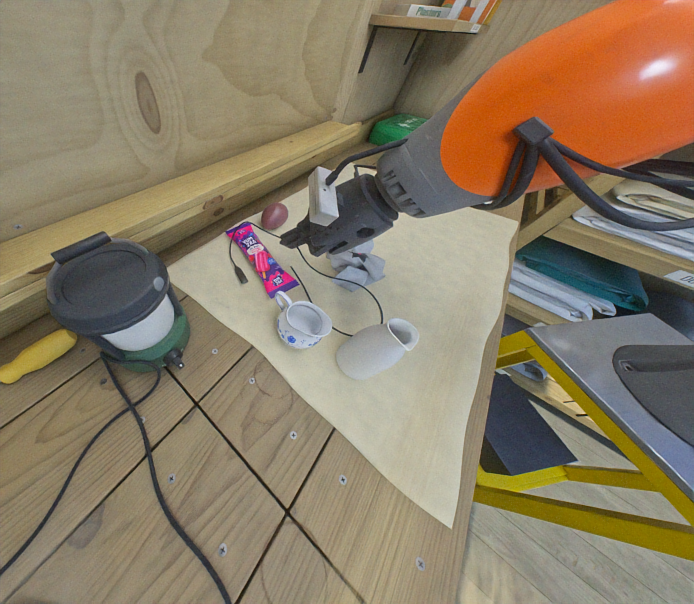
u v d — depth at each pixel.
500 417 0.774
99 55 0.249
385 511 0.245
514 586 0.720
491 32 0.793
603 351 0.526
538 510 0.562
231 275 0.451
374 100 0.891
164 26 0.276
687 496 0.376
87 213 0.328
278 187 0.693
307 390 0.319
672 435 0.419
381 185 0.267
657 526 0.404
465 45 0.845
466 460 0.277
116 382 0.309
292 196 0.661
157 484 0.246
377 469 0.267
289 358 0.348
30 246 0.279
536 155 0.164
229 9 0.317
